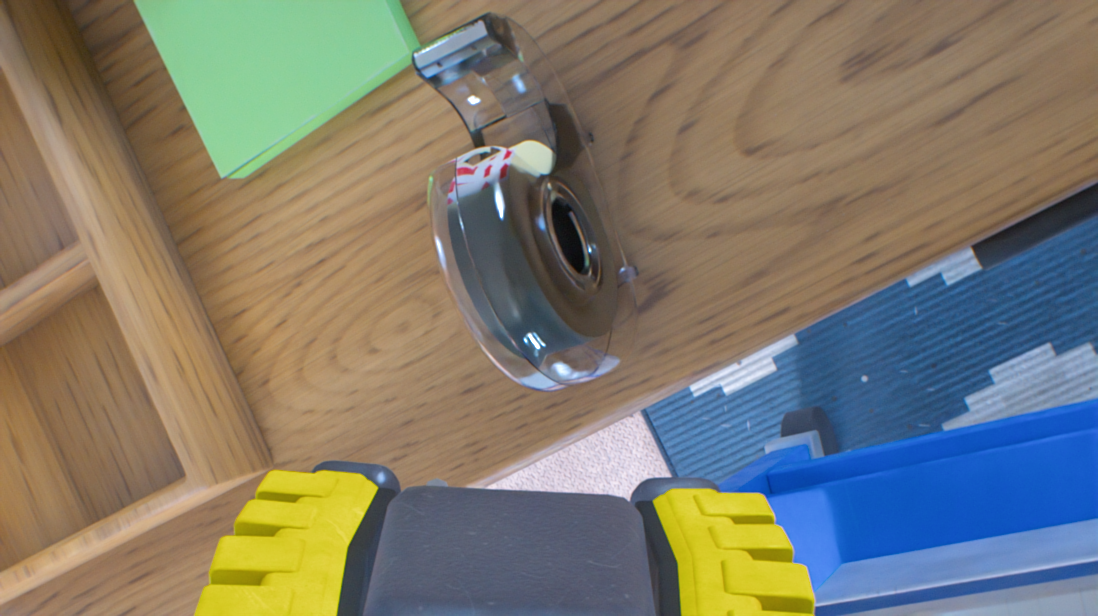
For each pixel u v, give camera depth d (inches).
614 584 4.60
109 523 19.37
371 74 17.56
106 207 18.84
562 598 4.51
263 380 19.69
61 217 20.19
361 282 18.70
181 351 19.07
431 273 18.24
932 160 15.41
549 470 50.92
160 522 20.56
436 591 4.52
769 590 7.54
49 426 21.14
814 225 16.08
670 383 17.23
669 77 16.40
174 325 19.14
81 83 19.30
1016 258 42.64
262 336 19.54
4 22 18.46
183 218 19.65
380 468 8.76
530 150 15.61
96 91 19.50
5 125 20.25
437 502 5.10
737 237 16.48
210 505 20.55
